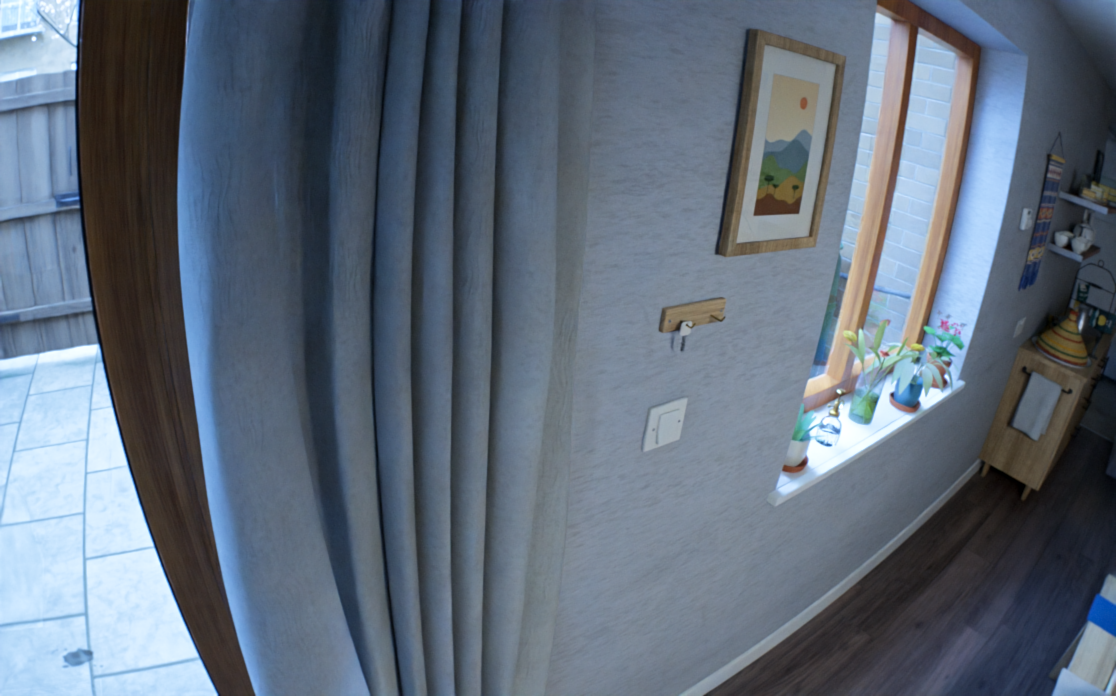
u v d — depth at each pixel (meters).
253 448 0.495
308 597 0.597
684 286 1.007
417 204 0.571
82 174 0.633
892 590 2.234
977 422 2.654
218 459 0.481
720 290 1.063
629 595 1.267
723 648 1.723
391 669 0.776
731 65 0.898
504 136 0.595
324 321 0.584
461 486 0.695
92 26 0.572
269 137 0.447
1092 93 2.538
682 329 1.000
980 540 2.507
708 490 1.280
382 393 0.609
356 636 0.738
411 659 0.745
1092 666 1.225
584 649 1.258
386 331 0.579
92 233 0.666
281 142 0.531
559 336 0.786
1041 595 2.102
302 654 0.594
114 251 0.693
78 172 0.638
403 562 0.676
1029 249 2.280
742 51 0.901
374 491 0.664
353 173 0.518
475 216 0.580
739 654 1.835
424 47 0.493
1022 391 2.746
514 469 0.729
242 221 0.428
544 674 1.008
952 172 1.991
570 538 1.076
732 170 0.961
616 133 0.825
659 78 0.832
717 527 1.369
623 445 1.062
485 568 0.806
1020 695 1.615
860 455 1.663
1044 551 2.384
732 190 0.968
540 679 1.002
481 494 0.700
